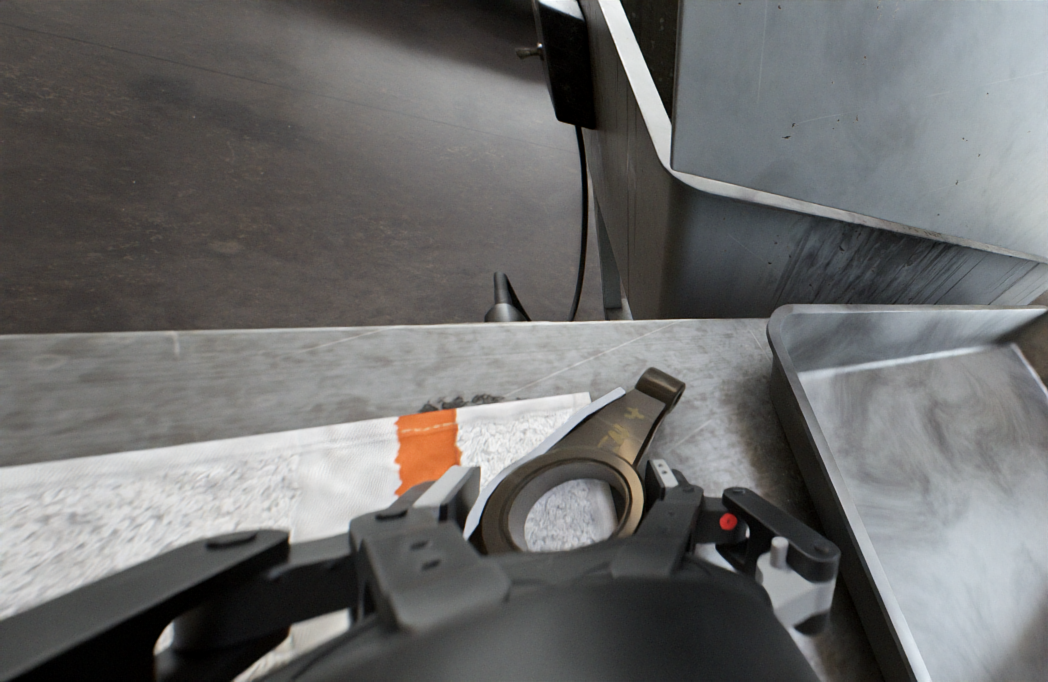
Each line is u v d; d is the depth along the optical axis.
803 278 0.388
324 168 0.925
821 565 0.093
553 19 0.373
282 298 0.766
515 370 0.157
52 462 0.091
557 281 1.098
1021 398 0.387
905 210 0.347
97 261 0.663
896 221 0.354
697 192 0.240
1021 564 0.259
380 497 0.116
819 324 0.203
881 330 0.246
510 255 1.063
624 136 0.339
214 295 0.718
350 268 0.852
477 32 1.430
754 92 0.204
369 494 0.116
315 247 0.837
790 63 0.201
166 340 0.112
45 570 0.084
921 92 0.252
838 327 0.216
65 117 0.732
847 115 0.241
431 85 1.205
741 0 0.170
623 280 0.518
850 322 0.218
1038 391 0.418
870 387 0.269
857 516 0.144
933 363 0.331
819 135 0.244
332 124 0.986
